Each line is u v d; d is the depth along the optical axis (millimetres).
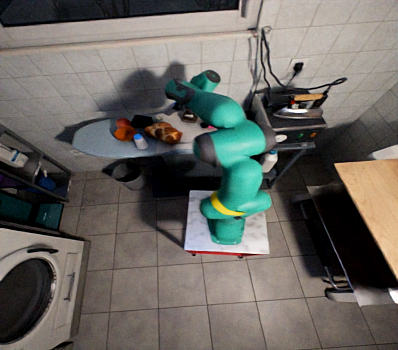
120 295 1574
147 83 1168
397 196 954
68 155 1843
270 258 1665
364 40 1015
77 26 879
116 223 1867
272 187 1987
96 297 1574
